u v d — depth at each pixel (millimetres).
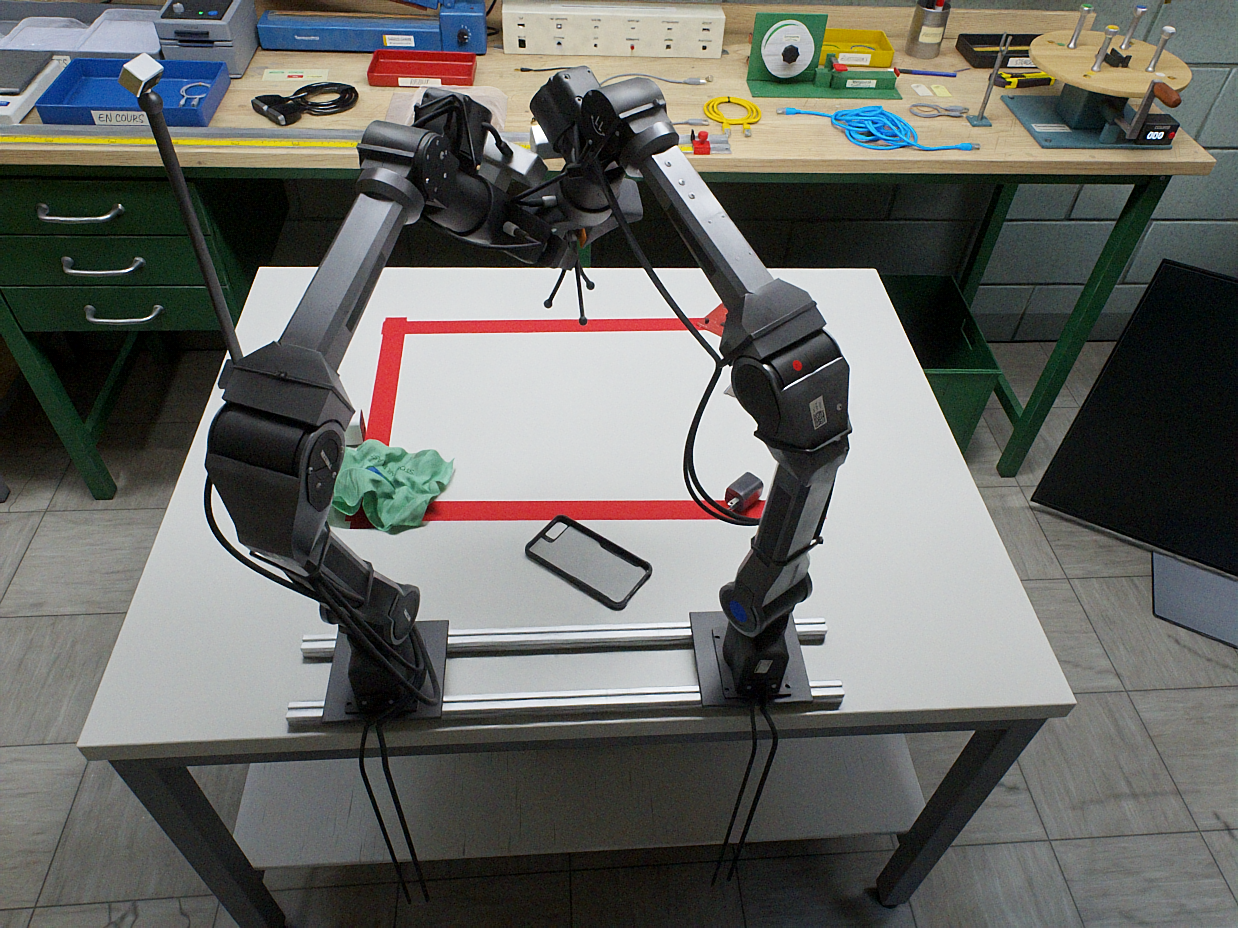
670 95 1779
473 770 1482
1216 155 2369
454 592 1125
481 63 1838
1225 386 1853
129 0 1874
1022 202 2420
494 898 1566
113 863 1575
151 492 2171
